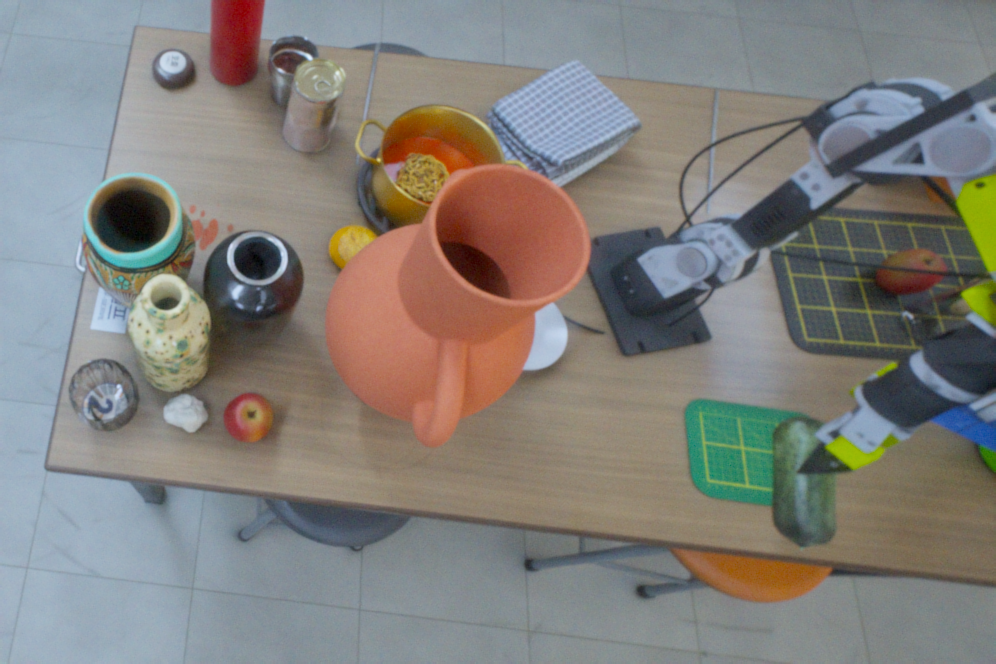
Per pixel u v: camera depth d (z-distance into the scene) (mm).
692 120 964
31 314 1656
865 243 897
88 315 838
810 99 982
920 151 525
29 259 1708
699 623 1445
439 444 567
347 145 935
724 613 1453
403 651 1412
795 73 1975
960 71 1992
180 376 740
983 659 1433
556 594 1458
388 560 1474
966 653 1436
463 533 1498
